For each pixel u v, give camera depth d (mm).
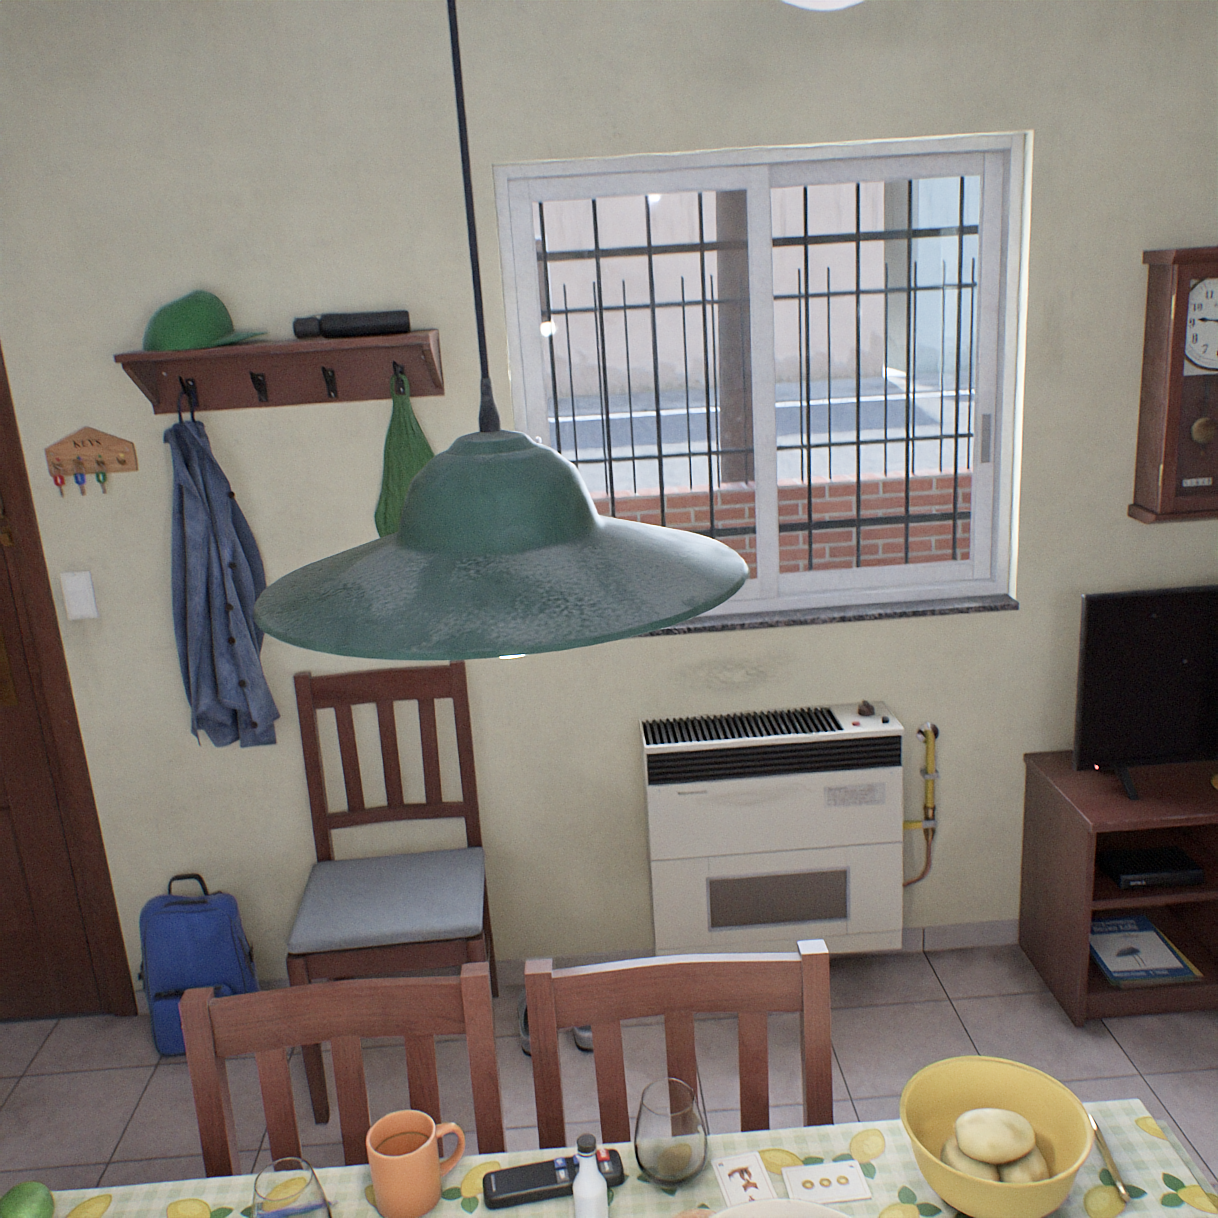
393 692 2850
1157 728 2763
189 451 2642
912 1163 1425
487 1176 1421
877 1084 2676
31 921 3046
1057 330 2727
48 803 2943
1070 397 2773
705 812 2824
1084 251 2679
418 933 2544
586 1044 2835
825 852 2870
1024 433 2792
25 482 2696
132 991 3089
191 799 2954
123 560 2774
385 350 2649
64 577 2772
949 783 3044
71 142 2513
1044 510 2848
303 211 2574
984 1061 1445
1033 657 2955
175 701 2879
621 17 2495
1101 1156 1417
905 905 3140
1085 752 2772
